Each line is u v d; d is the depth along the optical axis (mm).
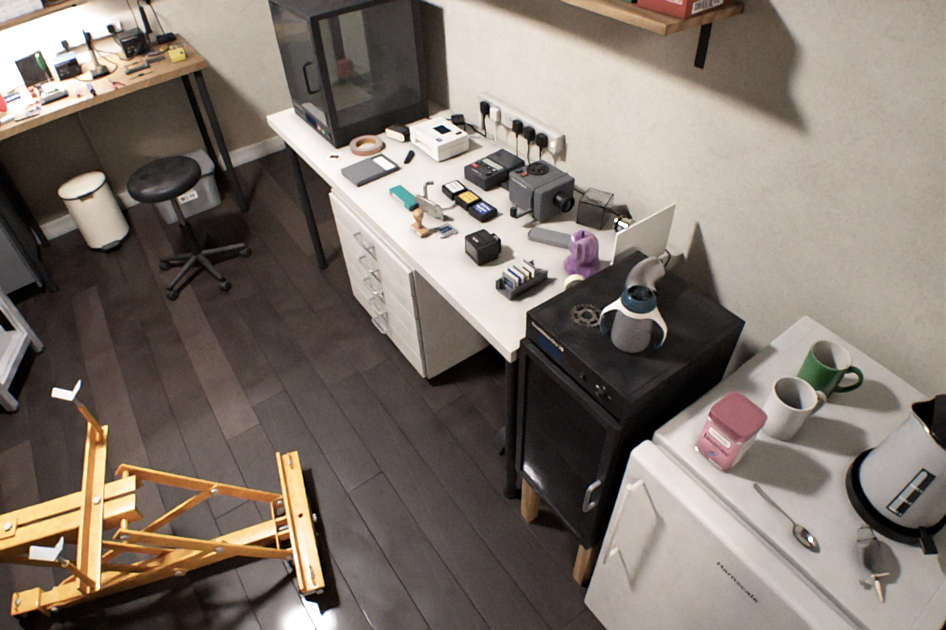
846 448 1010
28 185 2921
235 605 1682
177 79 3093
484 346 2305
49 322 2634
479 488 1930
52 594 1623
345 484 1964
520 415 1432
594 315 1184
